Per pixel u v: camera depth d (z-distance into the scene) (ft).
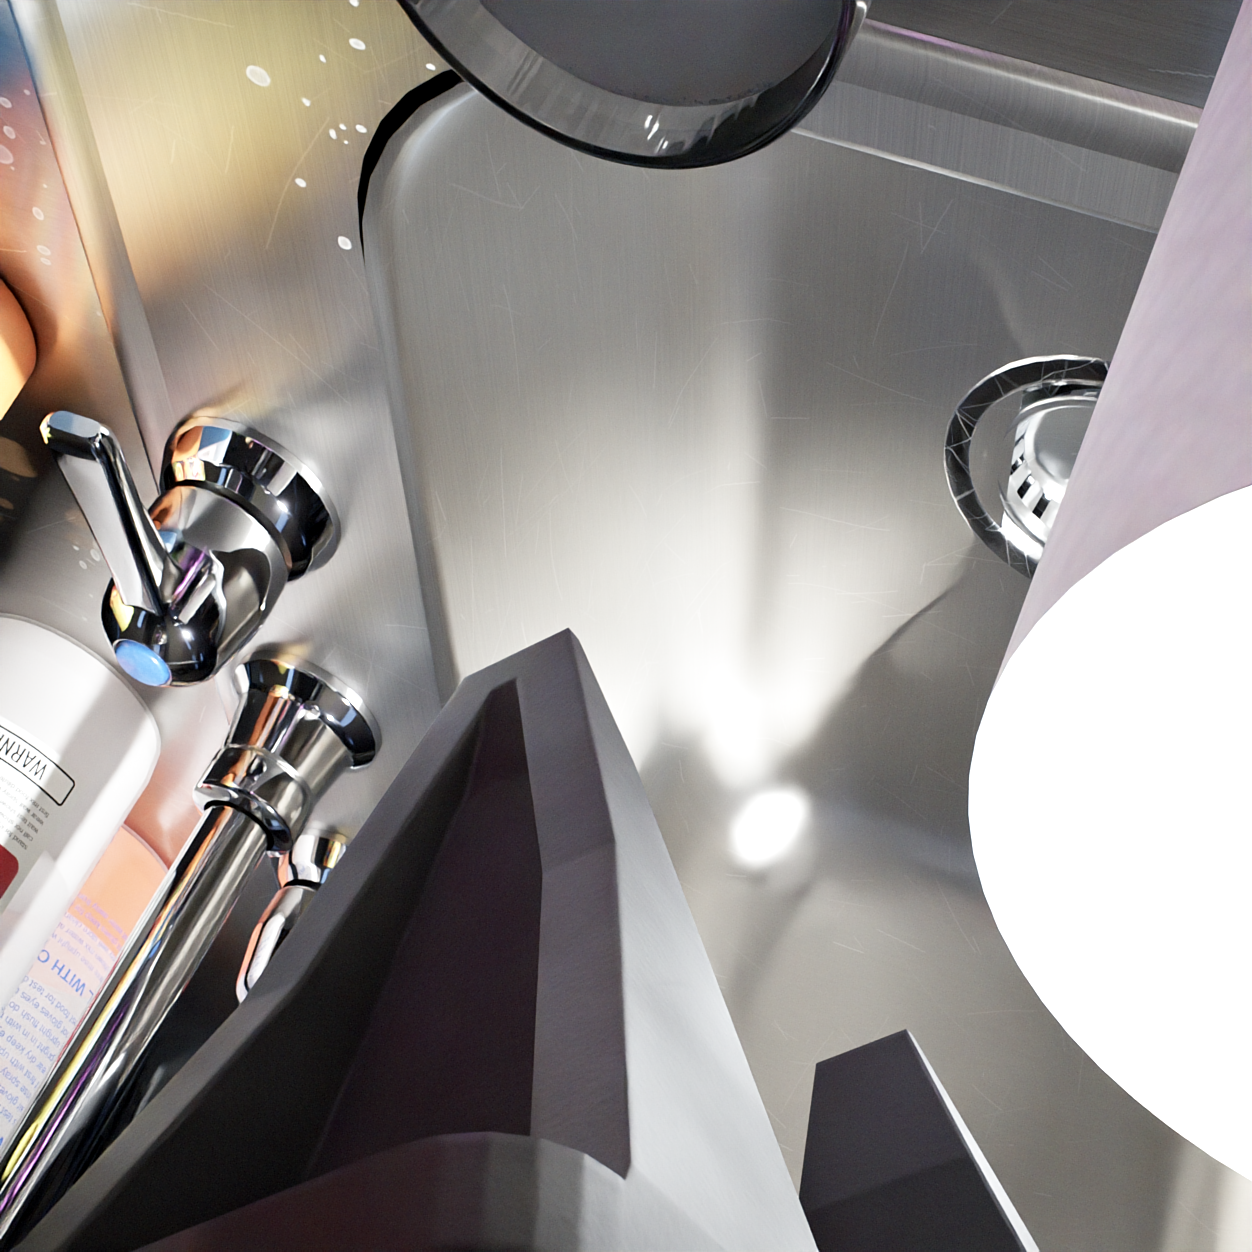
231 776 2.191
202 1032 3.148
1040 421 2.577
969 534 2.683
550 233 2.046
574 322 2.178
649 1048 0.336
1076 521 0.612
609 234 2.192
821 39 1.058
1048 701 0.618
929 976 3.160
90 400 2.045
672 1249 0.288
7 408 2.008
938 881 3.196
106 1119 2.036
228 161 1.716
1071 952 0.712
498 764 0.505
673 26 1.090
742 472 2.697
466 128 1.791
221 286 1.837
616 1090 0.310
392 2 1.529
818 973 3.160
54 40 1.682
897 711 3.005
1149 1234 2.950
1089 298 2.330
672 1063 0.344
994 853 0.685
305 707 2.241
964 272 2.366
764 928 3.190
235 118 1.676
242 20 1.595
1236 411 0.555
